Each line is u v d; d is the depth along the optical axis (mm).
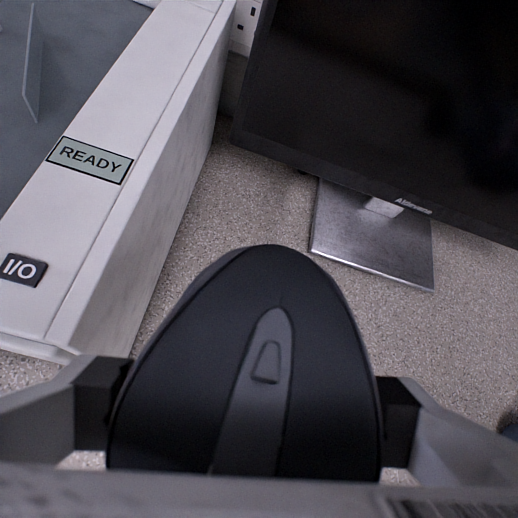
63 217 176
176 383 68
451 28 240
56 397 67
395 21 245
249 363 68
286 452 65
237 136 384
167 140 218
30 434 63
